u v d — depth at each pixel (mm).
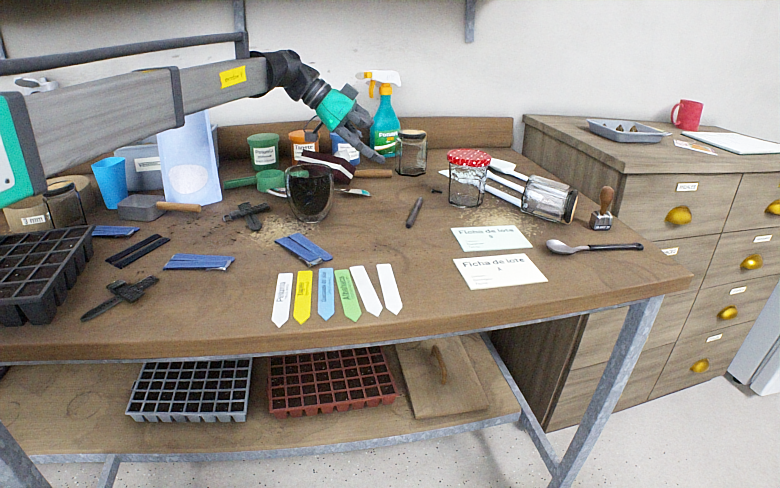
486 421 1103
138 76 427
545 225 749
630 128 1037
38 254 544
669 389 1273
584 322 1008
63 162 356
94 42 910
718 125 1343
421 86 1121
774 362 1218
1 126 286
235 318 511
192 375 1145
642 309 649
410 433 1065
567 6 1069
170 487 1084
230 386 1123
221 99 585
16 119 295
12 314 455
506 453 1222
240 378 1148
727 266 1033
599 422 781
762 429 1191
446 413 1086
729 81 1264
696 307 1085
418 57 1083
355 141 794
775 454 1113
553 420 1177
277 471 1173
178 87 486
